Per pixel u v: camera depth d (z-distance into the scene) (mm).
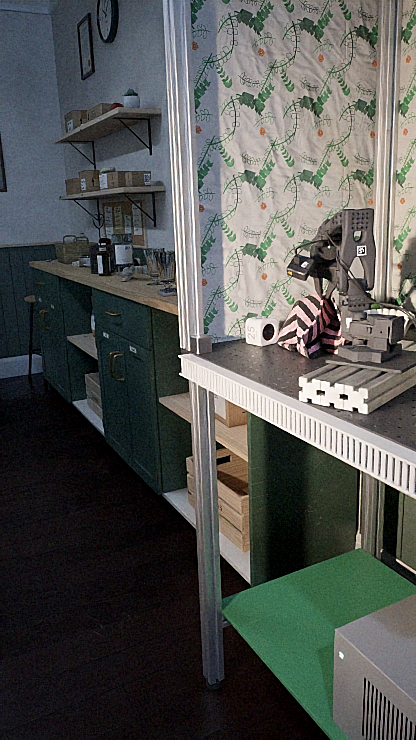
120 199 3534
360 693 1081
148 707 1519
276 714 1483
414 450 761
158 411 2345
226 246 1363
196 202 1263
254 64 1300
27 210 4507
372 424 850
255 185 1364
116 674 1632
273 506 1801
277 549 1846
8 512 2551
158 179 3038
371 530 1719
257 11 1277
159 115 2912
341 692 1136
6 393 4266
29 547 2276
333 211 1481
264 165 1364
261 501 1775
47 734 1450
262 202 1382
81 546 2269
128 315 2429
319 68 1377
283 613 1499
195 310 1326
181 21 1175
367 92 1453
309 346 1287
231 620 1482
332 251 1200
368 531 1730
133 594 1973
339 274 1044
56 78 4402
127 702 1537
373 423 853
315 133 1409
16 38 4224
